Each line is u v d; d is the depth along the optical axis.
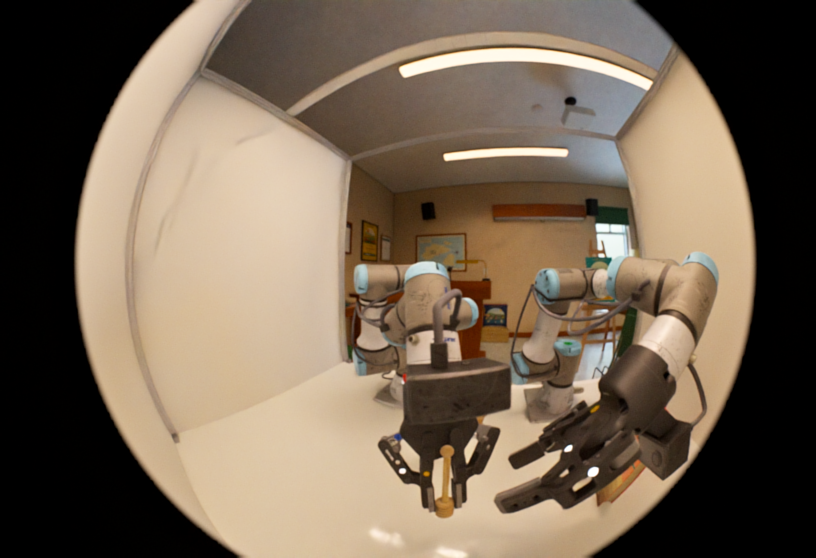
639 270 0.119
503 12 0.410
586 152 1.711
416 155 2.508
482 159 2.504
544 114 1.346
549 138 1.711
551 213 2.751
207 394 0.218
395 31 0.681
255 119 0.352
